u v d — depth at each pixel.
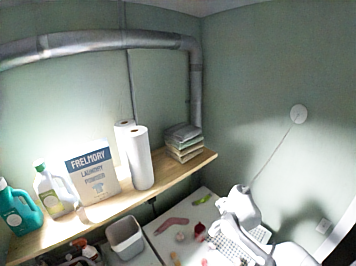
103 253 0.716
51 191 0.466
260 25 0.689
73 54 0.561
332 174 0.568
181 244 0.854
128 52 0.748
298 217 0.774
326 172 0.596
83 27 0.548
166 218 1.044
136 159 0.632
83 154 0.526
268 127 0.845
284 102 0.723
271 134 0.839
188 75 1.090
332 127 0.536
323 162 0.604
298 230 0.782
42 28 0.422
